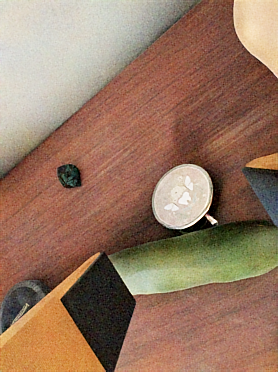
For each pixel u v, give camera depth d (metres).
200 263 0.161
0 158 0.306
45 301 0.062
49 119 0.287
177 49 0.238
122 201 0.239
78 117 0.283
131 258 0.189
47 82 0.248
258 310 0.175
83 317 0.064
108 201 0.246
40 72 0.236
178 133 0.224
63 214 0.270
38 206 0.289
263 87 0.197
